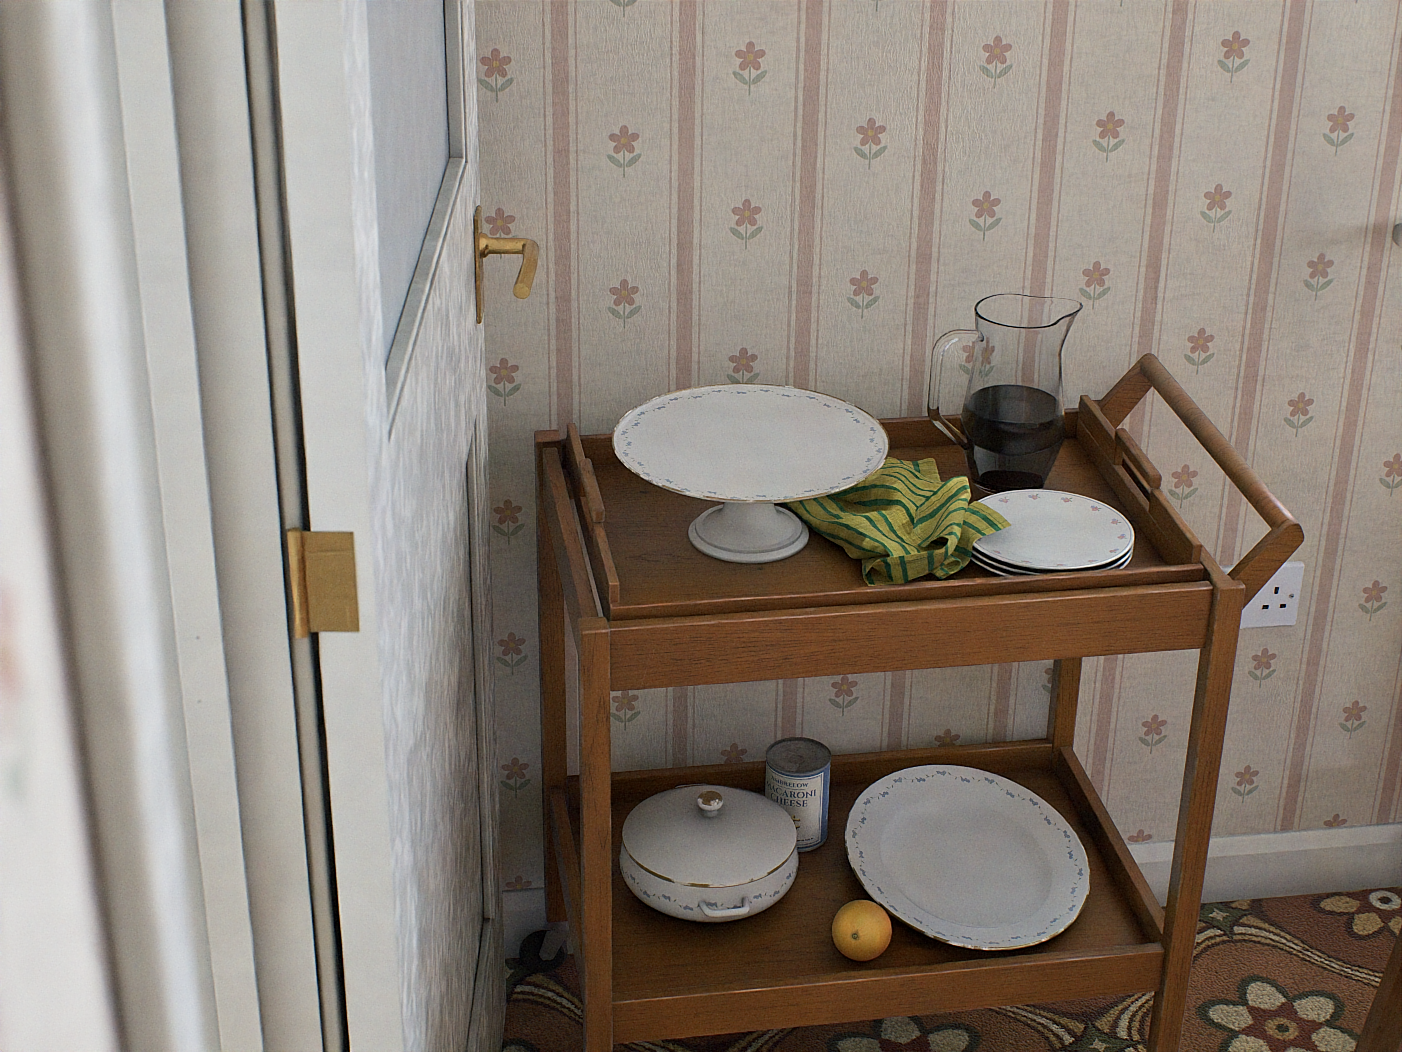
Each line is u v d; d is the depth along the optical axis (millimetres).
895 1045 2709
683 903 2442
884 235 2494
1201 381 2631
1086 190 2503
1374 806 2953
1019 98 2444
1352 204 2556
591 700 2148
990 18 2398
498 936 2616
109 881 530
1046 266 2538
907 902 2514
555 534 2383
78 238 461
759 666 2174
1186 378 2627
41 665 471
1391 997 2494
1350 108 2502
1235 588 2207
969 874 2581
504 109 2370
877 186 2467
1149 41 2435
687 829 2473
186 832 1600
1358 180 2543
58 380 472
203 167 1386
